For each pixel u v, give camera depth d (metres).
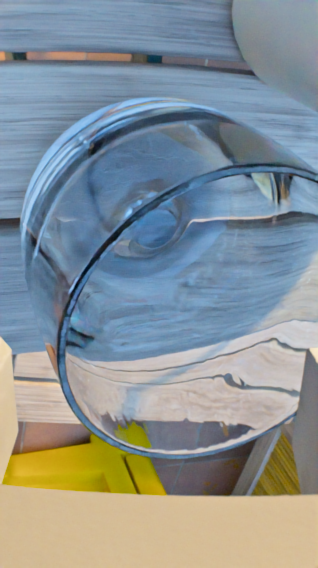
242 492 1.362
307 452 0.096
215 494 1.592
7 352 0.101
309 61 0.164
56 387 0.603
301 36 0.162
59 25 0.187
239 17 0.194
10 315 0.237
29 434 1.265
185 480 1.515
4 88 0.192
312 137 0.239
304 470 0.097
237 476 1.580
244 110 0.224
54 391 0.604
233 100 0.220
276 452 1.265
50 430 1.278
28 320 0.241
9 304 0.235
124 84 0.205
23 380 0.590
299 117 0.233
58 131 0.206
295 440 0.106
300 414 0.104
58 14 0.184
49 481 1.214
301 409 0.103
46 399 0.606
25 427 1.252
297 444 0.104
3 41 0.183
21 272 0.229
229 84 0.216
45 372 0.589
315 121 0.236
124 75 0.203
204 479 1.539
